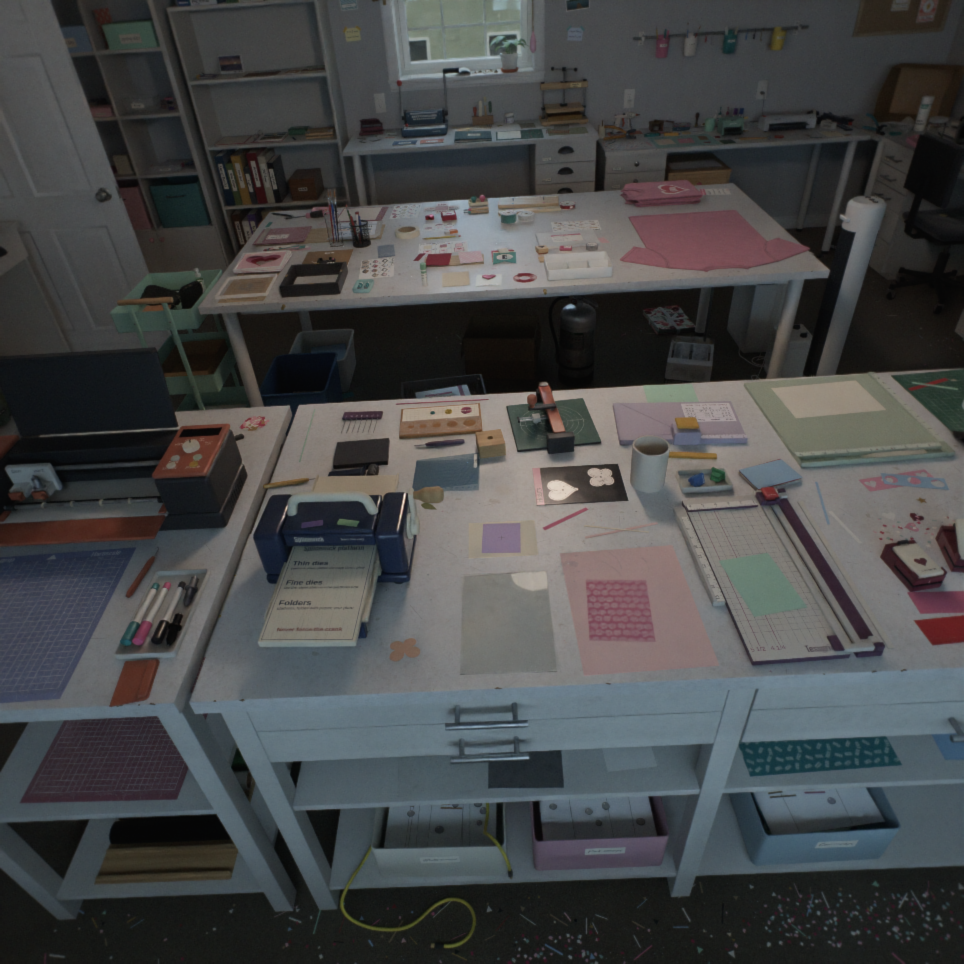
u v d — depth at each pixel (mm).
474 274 2732
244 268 2843
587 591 1226
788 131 4481
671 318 4050
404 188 5024
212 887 1617
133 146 4548
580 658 1115
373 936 1624
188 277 3012
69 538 1343
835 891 1645
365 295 2627
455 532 1371
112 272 3701
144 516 1384
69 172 3387
